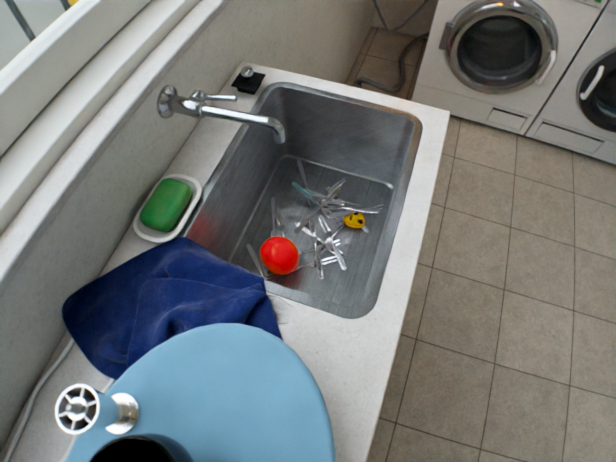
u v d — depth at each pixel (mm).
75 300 514
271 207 867
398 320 526
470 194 1654
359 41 2056
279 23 932
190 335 440
